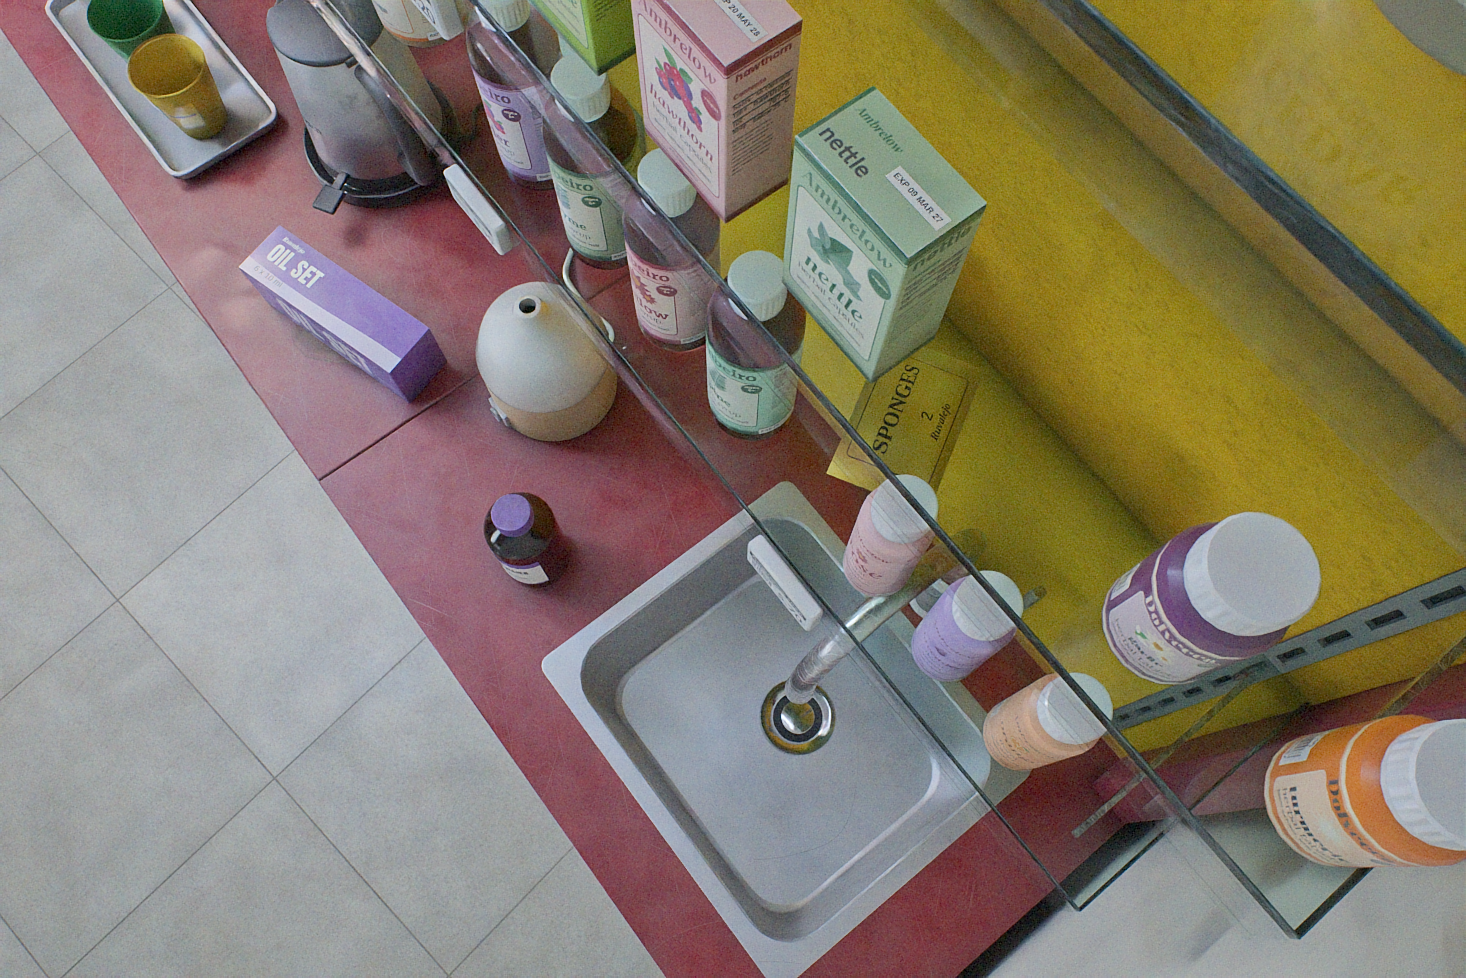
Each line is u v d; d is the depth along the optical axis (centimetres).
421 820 186.3
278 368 114.4
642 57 45.4
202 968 178.5
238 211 120.4
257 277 109.3
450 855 184.5
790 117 45.1
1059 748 57.2
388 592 198.8
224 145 122.7
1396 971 48.4
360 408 113.0
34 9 128.8
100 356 213.2
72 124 123.8
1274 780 40.4
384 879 183.2
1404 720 35.7
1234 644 36.4
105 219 223.0
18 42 127.3
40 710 191.5
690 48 40.9
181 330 215.2
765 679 119.6
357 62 103.2
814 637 121.1
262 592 198.6
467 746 190.3
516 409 104.9
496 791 187.9
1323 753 37.7
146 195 120.9
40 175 226.2
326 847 184.7
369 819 186.2
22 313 216.0
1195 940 69.0
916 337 45.2
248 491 204.7
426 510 109.6
